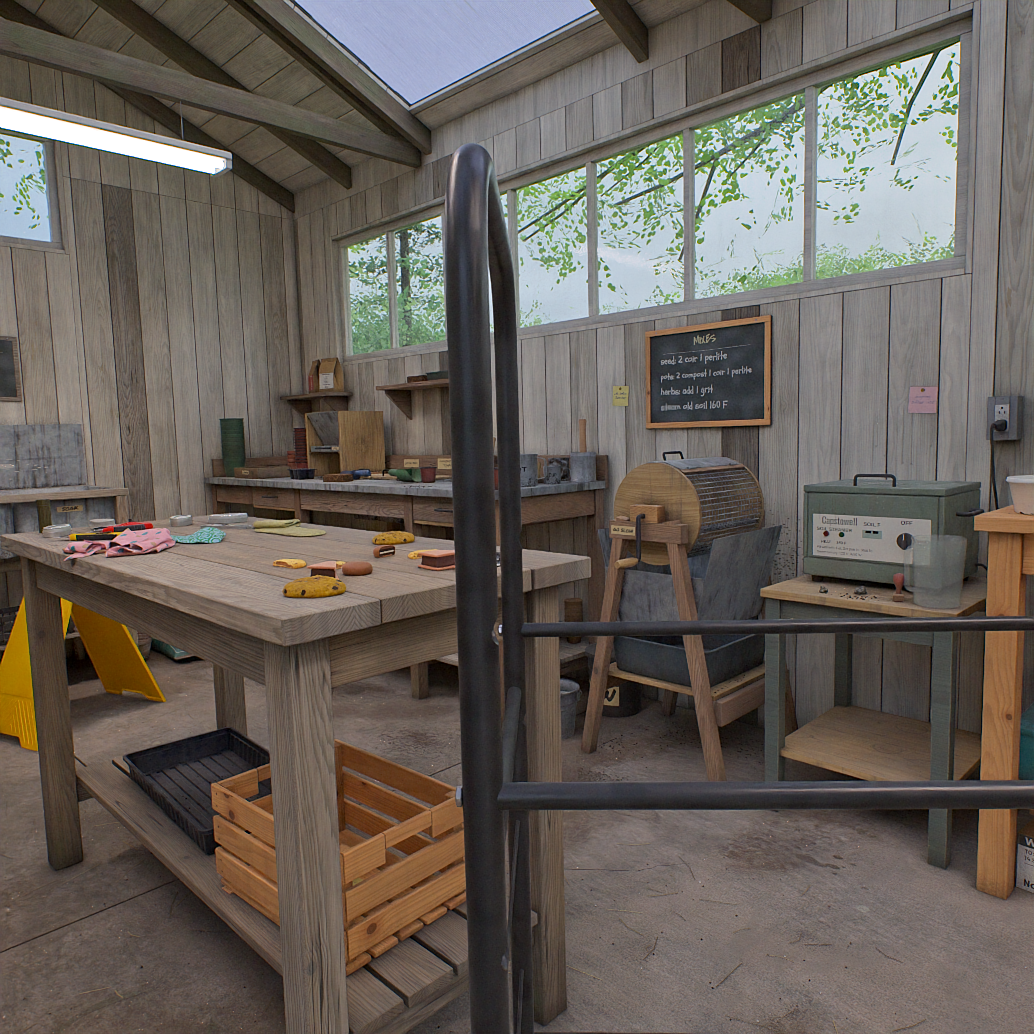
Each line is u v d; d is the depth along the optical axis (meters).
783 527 2.638
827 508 2.134
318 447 3.986
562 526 3.348
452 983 1.256
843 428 2.466
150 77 2.896
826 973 1.516
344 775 1.640
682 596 2.262
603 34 2.908
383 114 3.541
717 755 2.242
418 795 1.479
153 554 1.511
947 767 1.830
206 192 4.280
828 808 0.545
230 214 4.381
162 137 2.887
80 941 1.675
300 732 1.017
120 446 4.040
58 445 3.805
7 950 1.652
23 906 1.807
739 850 1.966
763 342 2.617
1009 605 1.675
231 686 2.250
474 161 0.536
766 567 2.518
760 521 2.536
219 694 2.255
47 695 1.918
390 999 1.168
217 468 4.365
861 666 2.493
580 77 3.067
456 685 3.327
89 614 3.132
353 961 1.237
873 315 2.371
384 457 4.058
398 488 3.067
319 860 1.048
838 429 2.477
